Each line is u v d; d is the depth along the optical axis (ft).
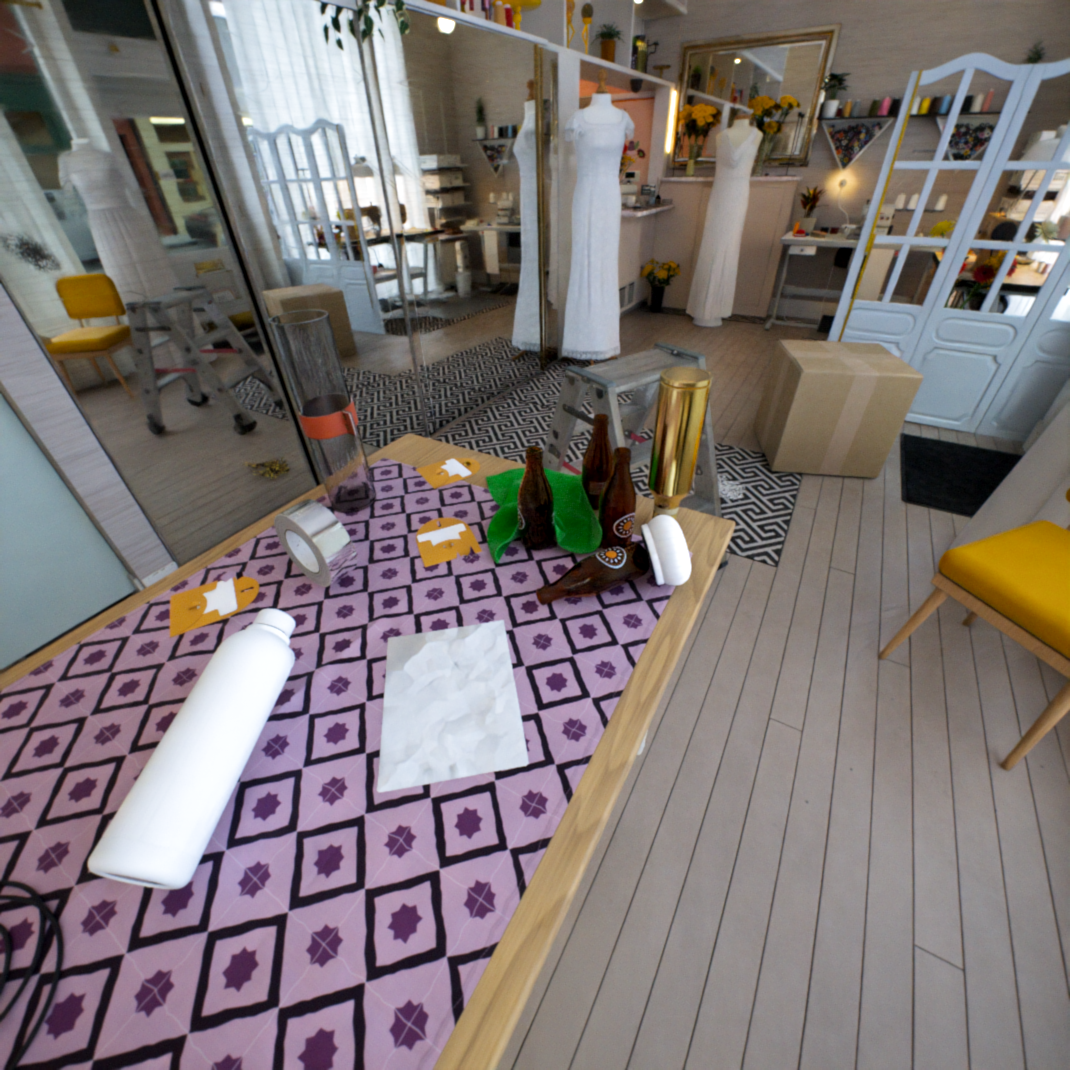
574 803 1.640
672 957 3.186
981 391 8.565
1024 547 4.095
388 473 3.449
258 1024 1.217
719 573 6.156
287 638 1.949
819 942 3.214
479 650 2.165
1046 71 6.330
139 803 1.388
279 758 1.791
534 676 2.051
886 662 4.999
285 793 1.688
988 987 2.986
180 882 1.371
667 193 15.385
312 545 2.287
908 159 12.551
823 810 3.884
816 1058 2.780
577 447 8.932
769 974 3.097
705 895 3.457
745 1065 2.773
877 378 6.878
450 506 3.091
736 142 12.452
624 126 9.523
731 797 3.992
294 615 2.372
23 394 4.268
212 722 1.576
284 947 1.344
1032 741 3.840
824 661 5.038
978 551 4.073
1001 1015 2.879
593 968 3.155
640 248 15.554
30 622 4.983
